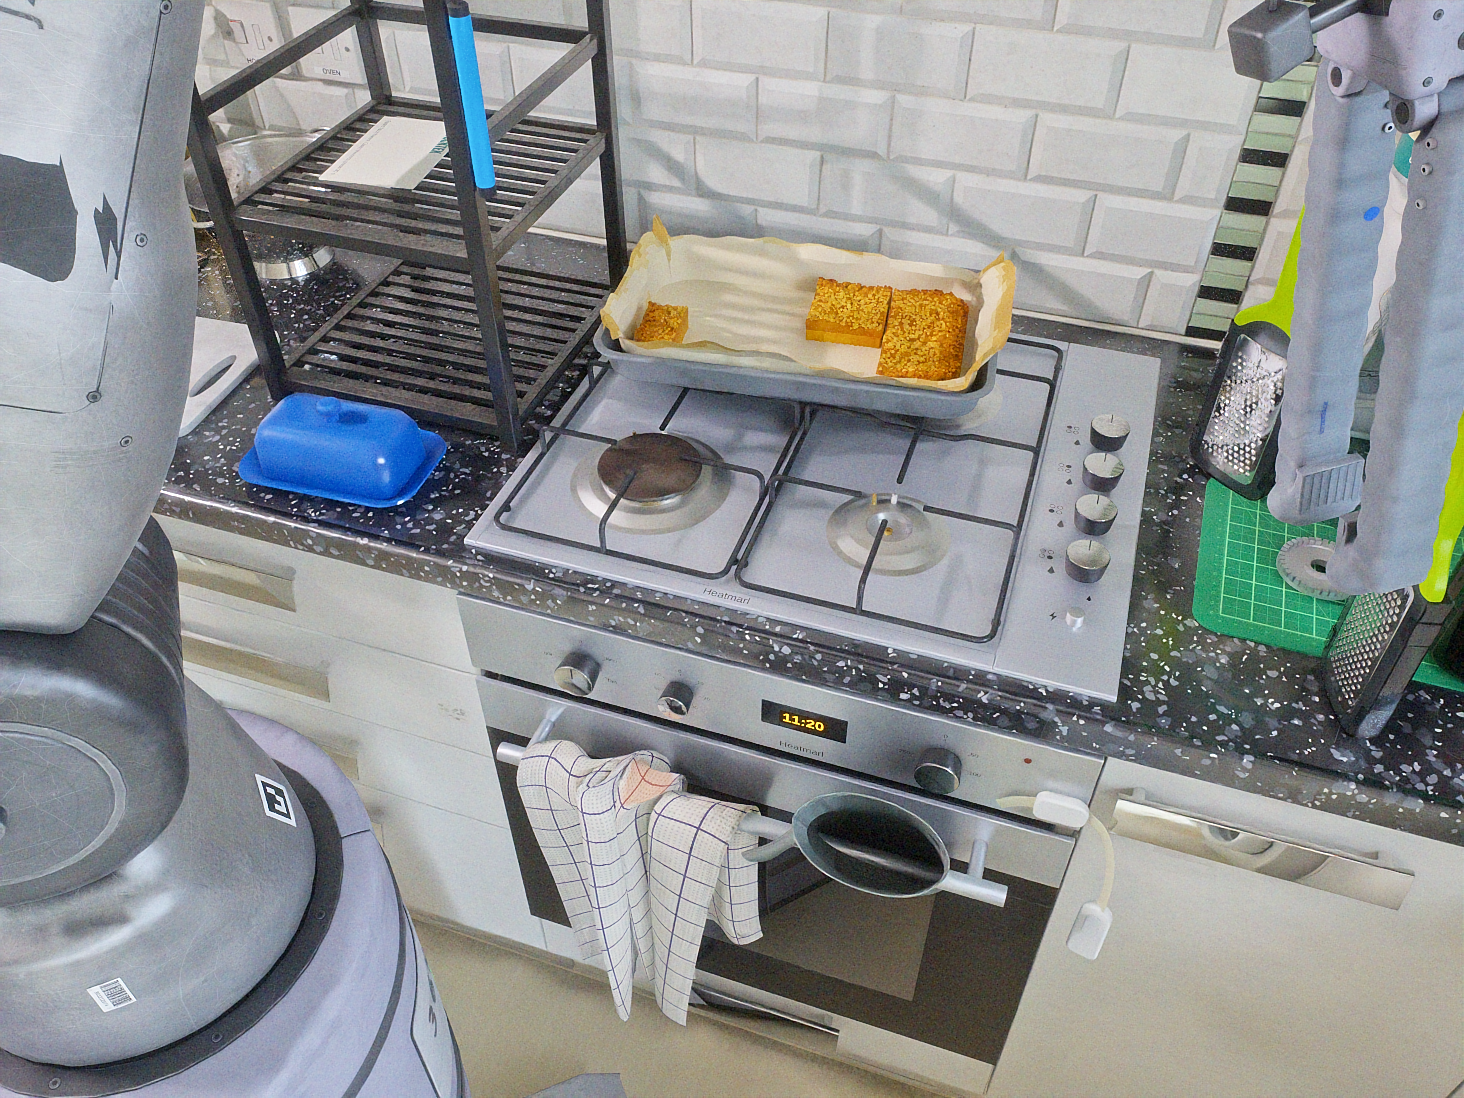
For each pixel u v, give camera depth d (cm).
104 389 36.6
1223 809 97.1
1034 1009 127.9
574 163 117.0
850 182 133.1
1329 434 68.5
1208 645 98.7
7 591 39.8
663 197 142.6
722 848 108.3
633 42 130.6
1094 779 96.9
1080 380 125.8
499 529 109.4
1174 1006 118.6
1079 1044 129.7
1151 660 97.5
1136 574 104.9
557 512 111.1
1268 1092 123.4
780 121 131.0
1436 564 80.0
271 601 118.6
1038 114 121.7
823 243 139.3
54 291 34.1
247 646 132.2
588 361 130.0
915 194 131.5
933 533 107.6
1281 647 98.3
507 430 115.5
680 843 110.0
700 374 115.6
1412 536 62.4
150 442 39.4
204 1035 54.9
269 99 152.0
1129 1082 131.5
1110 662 96.6
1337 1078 117.5
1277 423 105.7
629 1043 166.1
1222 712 93.4
